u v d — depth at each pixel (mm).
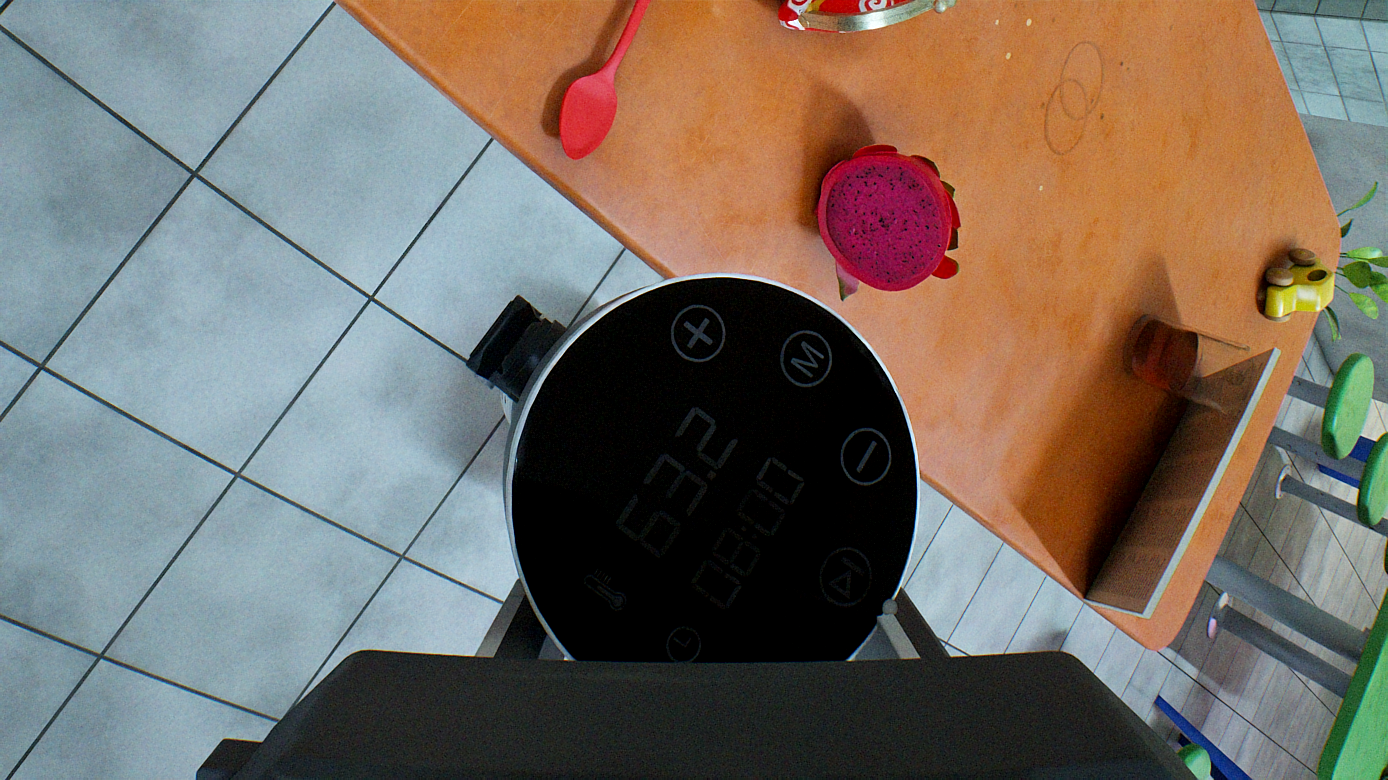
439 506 1289
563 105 500
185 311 1086
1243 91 964
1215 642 2938
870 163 583
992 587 2085
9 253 975
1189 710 2891
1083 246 805
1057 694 90
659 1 537
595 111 514
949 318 707
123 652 1059
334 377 1194
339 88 1175
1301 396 2293
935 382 705
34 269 990
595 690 95
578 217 1379
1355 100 1996
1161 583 730
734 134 574
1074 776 78
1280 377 1116
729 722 89
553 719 90
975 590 2046
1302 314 1136
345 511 1212
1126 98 823
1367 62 1877
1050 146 760
